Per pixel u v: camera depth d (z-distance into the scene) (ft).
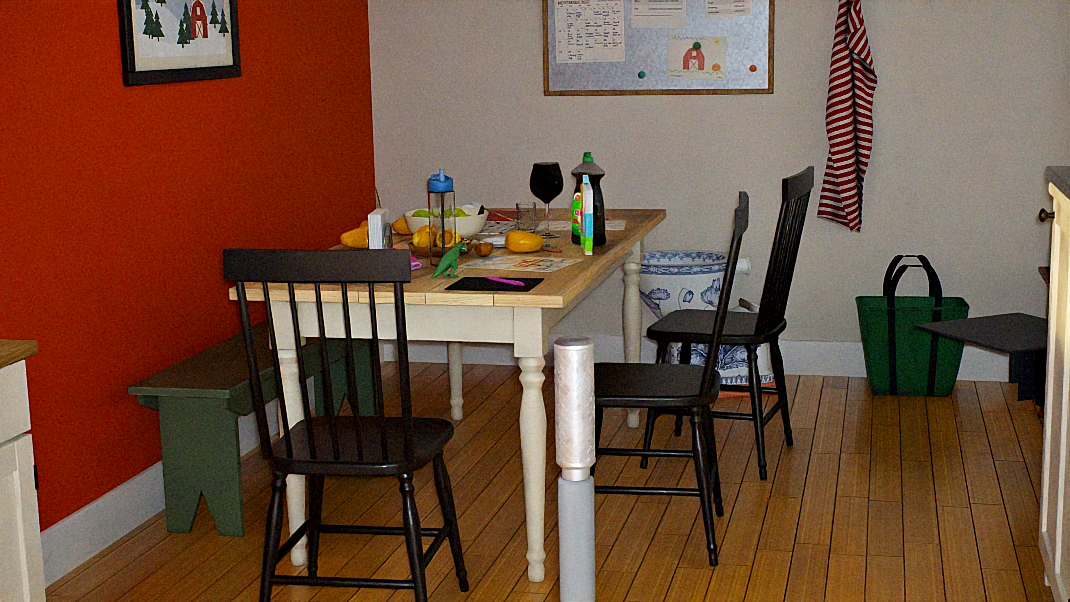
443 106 19.751
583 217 13.549
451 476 15.148
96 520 13.063
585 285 12.247
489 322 11.895
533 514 12.063
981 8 17.969
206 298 15.210
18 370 9.291
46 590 12.231
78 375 12.813
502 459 15.714
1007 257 18.436
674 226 19.331
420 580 10.724
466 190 19.893
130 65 13.418
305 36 17.642
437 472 11.672
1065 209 10.235
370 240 13.327
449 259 12.282
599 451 13.711
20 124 11.868
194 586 12.254
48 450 12.376
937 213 18.533
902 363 17.944
